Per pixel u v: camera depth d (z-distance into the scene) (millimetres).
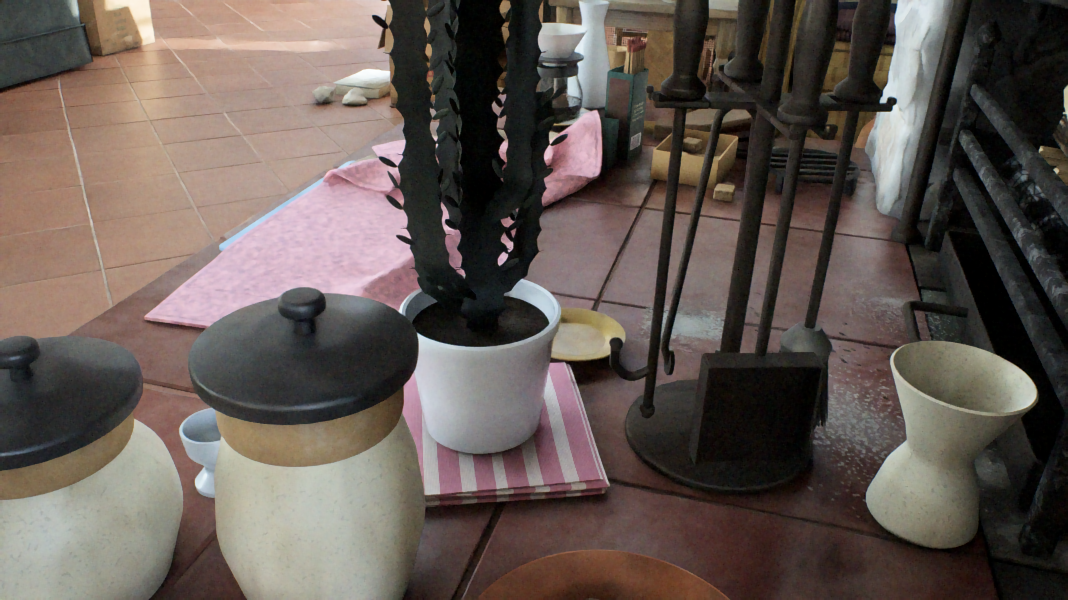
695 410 691
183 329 932
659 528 678
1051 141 1087
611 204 1319
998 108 966
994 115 953
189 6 5061
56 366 543
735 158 1539
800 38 558
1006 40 1162
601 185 1386
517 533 667
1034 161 794
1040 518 640
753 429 706
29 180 2372
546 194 1299
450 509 690
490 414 701
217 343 509
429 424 736
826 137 570
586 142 1414
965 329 955
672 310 803
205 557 637
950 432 619
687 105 631
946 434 623
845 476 743
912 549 665
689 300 1033
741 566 643
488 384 683
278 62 3781
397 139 1574
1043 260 735
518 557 644
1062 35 1133
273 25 4577
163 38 4189
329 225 1180
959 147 1120
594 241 1183
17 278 1836
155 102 3133
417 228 649
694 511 697
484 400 691
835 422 813
